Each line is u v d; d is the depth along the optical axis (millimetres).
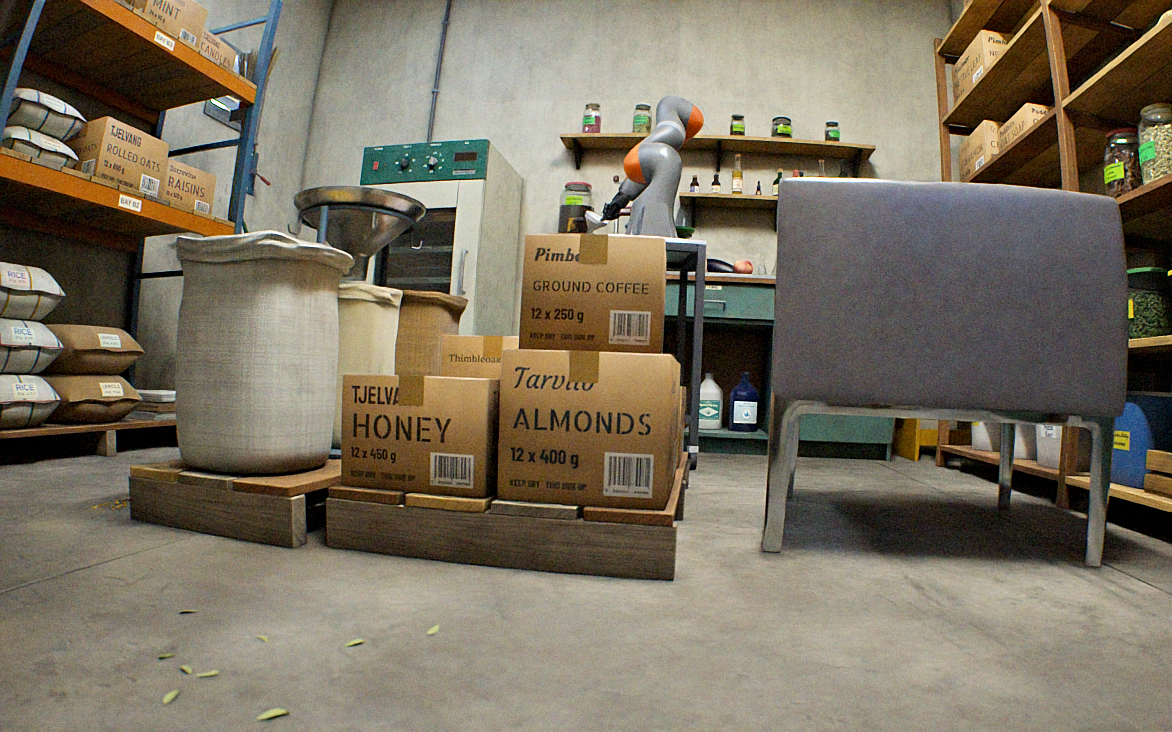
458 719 536
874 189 1147
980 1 2260
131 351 1864
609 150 3616
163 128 2454
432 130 3682
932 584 1012
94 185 1548
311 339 1162
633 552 1022
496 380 1094
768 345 3243
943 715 564
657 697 613
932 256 1122
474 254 3013
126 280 2378
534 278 1075
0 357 1282
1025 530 1433
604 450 1041
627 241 1072
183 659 551
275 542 1024
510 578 983
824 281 1173
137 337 2488
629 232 2507
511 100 3644
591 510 1025
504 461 1052
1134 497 1366
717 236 3591
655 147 2486
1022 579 1023
